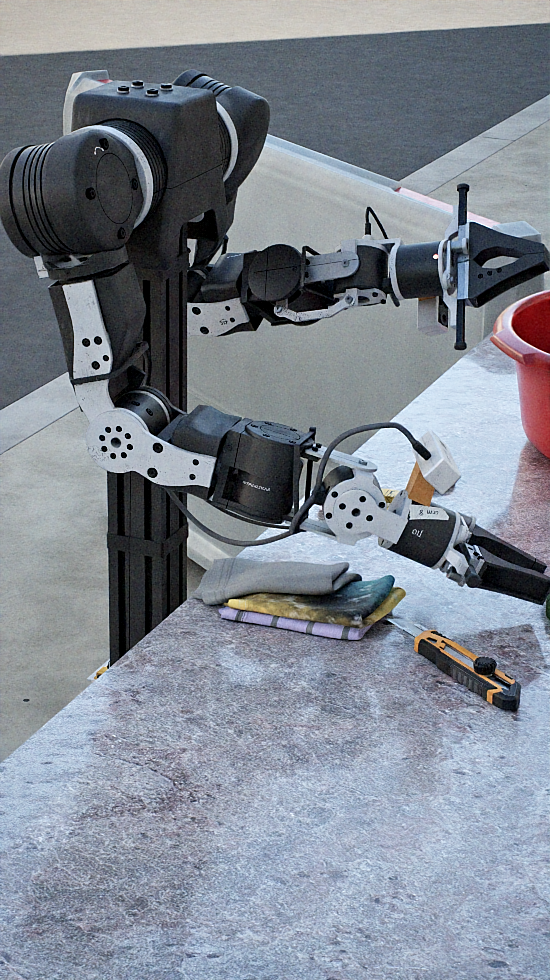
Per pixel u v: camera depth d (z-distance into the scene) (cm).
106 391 192.3
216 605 198.7
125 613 219.5
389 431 244.0
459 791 166.8
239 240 345.6
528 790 167.2
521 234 289.0
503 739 175.0
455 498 224.9
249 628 194.1
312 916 150.0
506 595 201.9
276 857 157.3
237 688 182.8
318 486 191.5
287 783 167.6
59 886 153.1
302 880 154.4
